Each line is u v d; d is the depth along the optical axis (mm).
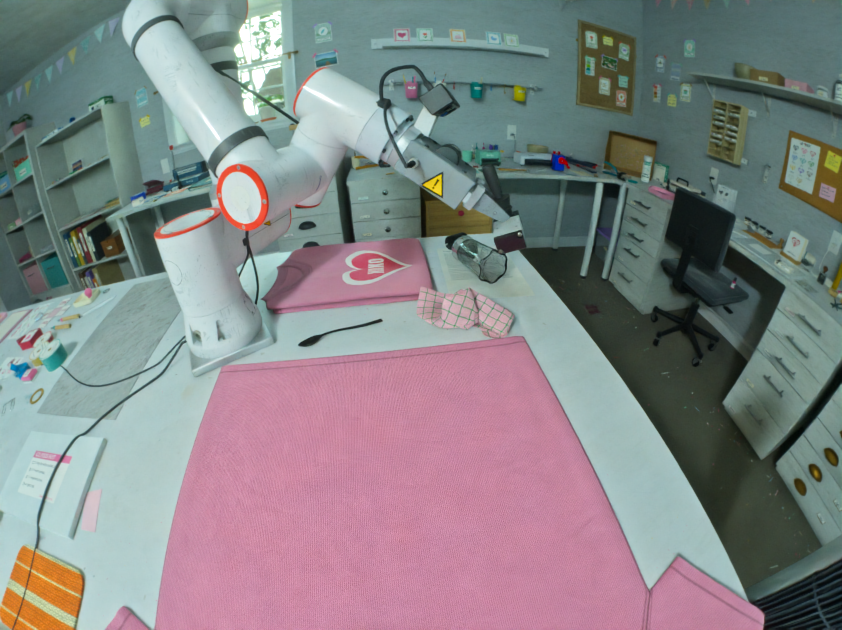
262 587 230
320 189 446
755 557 616
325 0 1487
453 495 326
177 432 381
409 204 1832
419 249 795
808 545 523
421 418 414
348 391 453
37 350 470
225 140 304
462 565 261
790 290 807
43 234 1675
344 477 344
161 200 1516
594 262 2547
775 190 1124
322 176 421
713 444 1098
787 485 788
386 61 1815
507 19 1696
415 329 571
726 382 1383
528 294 651
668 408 1313
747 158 1268
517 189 2464
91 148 1590
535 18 1692
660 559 232
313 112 359
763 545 638
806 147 812
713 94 1346
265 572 244
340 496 325
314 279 690
